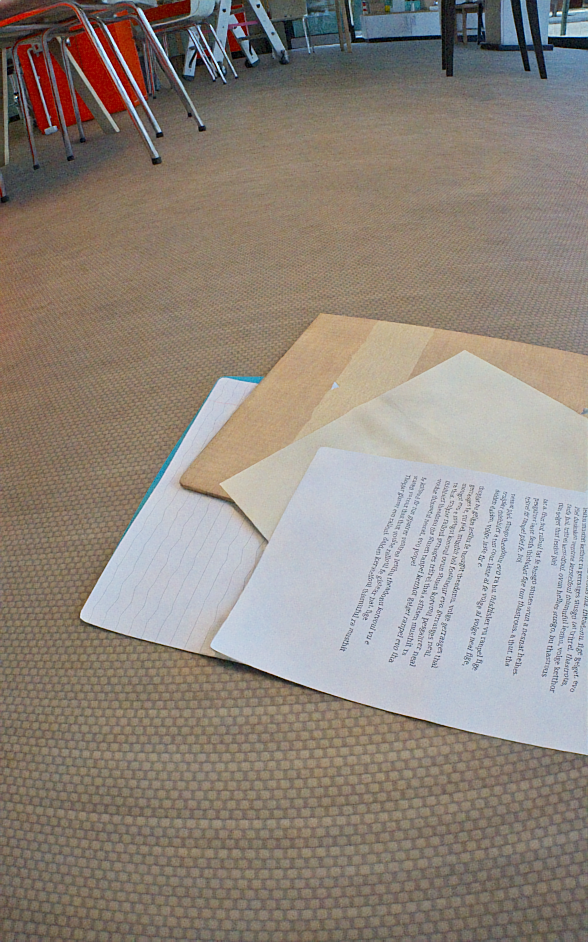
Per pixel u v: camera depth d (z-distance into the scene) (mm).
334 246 598
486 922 157
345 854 187
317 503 318
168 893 182
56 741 238
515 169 774
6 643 283
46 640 282
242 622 271
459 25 5219
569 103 1324
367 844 189
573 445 319
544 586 255
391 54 3603
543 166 783
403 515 302
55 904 179
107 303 583
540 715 213
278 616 273
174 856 194
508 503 294
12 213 1083
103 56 966
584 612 241
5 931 172
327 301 503
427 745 215
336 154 939
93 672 265
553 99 1386
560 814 180
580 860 165
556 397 353
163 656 267
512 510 291
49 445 410
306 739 227
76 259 721
